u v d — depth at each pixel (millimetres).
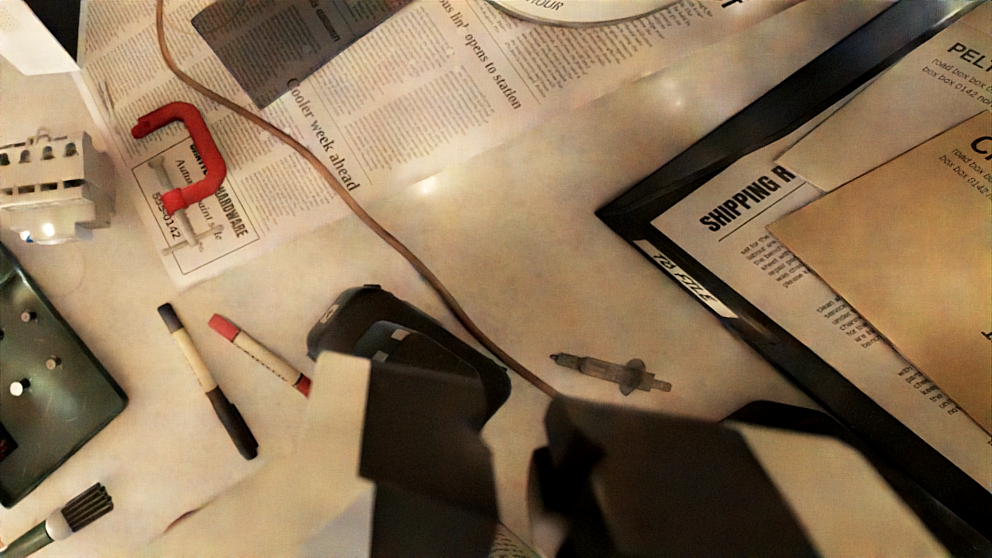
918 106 238
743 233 257
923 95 237
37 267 400
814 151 249
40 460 386
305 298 332
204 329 353
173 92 371
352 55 332
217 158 347
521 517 286
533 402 288
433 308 307
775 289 251
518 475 288
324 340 290
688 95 274
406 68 321
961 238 229
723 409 261
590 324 282
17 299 401
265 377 337
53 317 390
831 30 257
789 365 249
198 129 353
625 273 278
